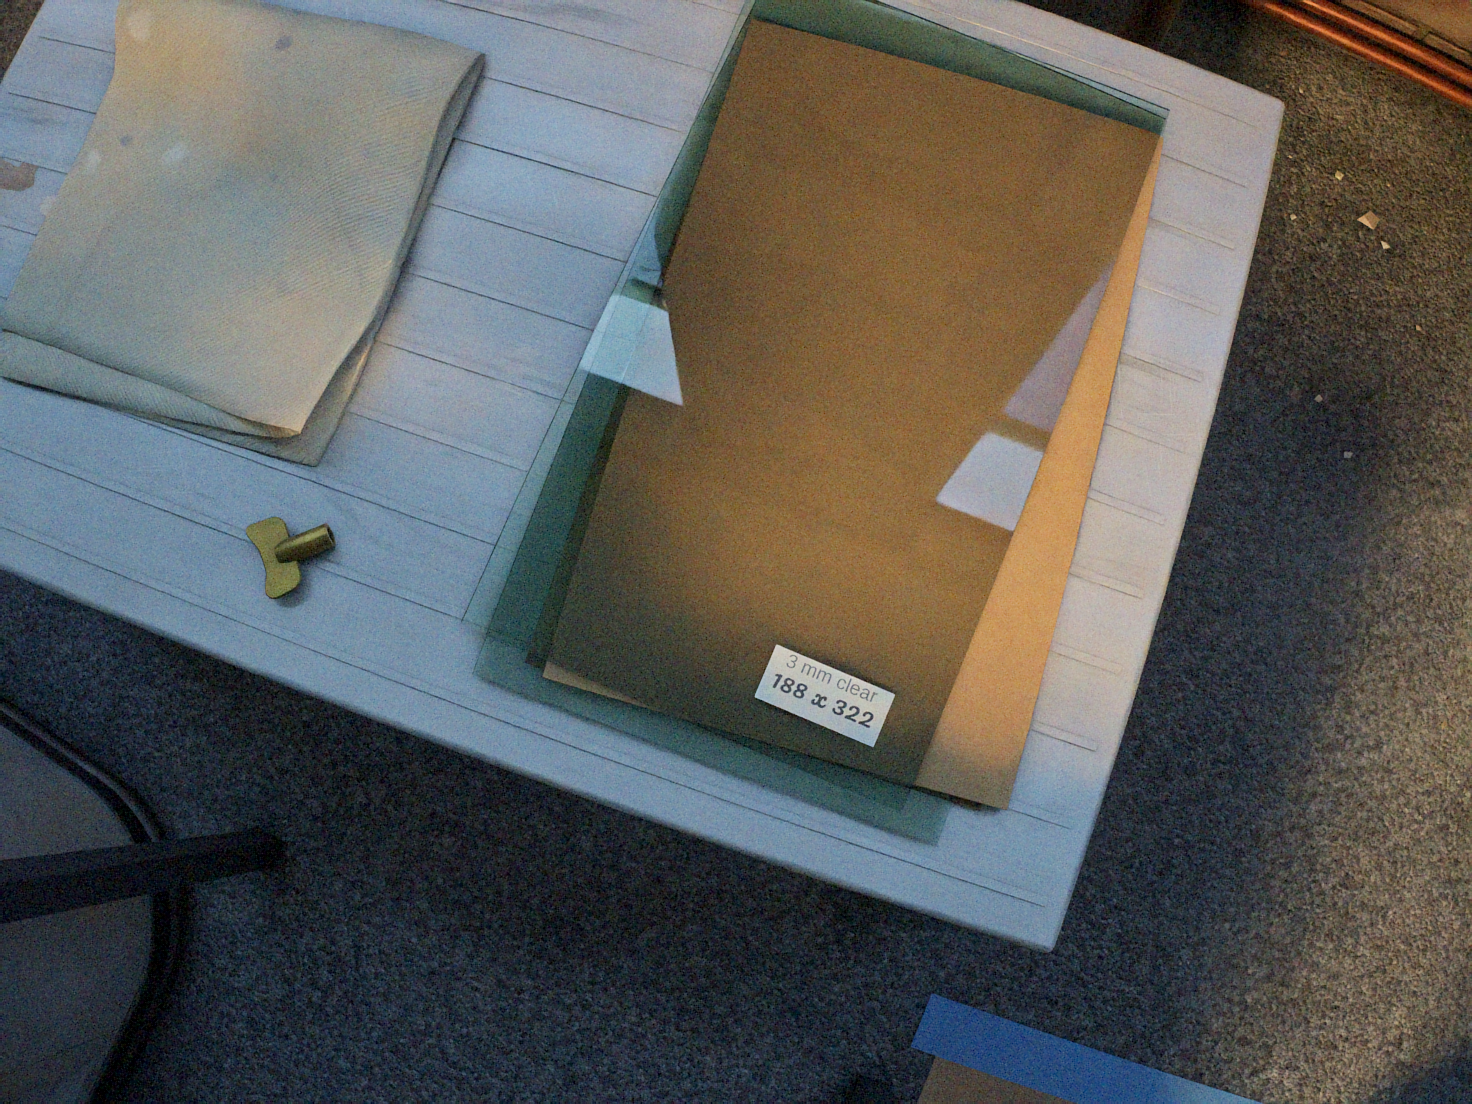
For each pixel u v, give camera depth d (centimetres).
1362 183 106.9
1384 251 106.1
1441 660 101.3
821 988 98.1
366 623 51.6
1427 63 100.6
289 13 53.8
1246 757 100.3
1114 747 50.9
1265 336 104.9
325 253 52.5
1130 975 98.1
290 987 98.0
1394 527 102.8
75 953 80.7
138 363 52.6
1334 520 102.8
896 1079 97.1
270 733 100.7
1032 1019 97.6
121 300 52.9
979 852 50.3
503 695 51.2
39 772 90.2
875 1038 97.5
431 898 99.0
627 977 98.2
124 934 88.5
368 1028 97.6
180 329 52.8
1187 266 53.5
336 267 52.5
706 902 99.0
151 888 76.3
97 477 52.3
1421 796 99.8
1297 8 106.7
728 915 98.8
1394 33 100.4
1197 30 108.9
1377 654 101.3
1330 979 97.8
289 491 52.3
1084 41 55.0
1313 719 100.7
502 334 53.1
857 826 50.5
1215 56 108.5
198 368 52.5
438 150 54.2
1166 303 53.3
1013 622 50.7
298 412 50.3
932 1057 97.3
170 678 101.3
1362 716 100.7
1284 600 102.0
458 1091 96.9
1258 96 54.7
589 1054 97.4
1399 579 102.2
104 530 52.1
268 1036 97.4
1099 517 52.1
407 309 53.3
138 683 101.2
